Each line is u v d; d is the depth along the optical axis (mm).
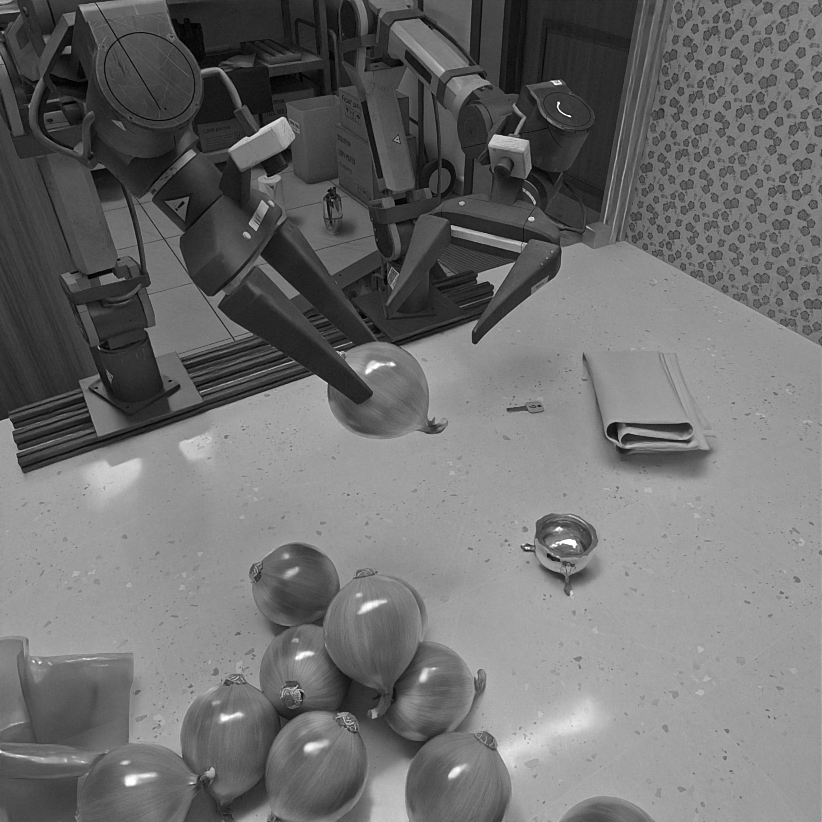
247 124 427
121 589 692
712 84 1036
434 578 701
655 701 596
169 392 902
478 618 664
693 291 1155
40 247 1752
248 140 427
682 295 1145
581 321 1082
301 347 465
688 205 1151
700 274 1178
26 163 1644
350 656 505
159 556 725
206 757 499
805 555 719
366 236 2944
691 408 842
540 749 565
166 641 646
